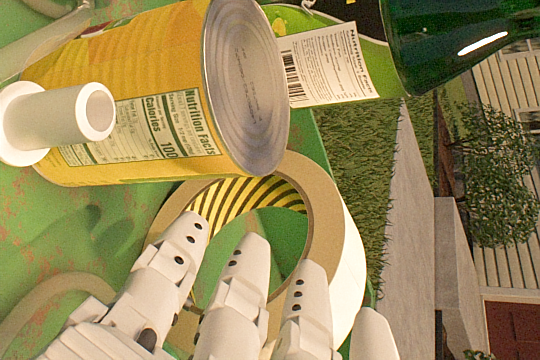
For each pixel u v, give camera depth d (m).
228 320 0.108
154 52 0.181
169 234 0.131
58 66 0.209
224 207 0.286
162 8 0.205
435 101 6.101
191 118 0.169
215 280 0.316
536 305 4.336
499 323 4.297
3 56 0.218
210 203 0.282
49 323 0.207
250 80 0.195
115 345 0.058
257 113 0.194
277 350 0.121
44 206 0.218
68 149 0.202
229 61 0.184
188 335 0.210
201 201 0.279
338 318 0.205
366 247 2.457
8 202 0.204
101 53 0.198
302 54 0.238
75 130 0.150
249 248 0.145
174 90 0.172
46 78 0.210
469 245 5.150
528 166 5.978
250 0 0.216
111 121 0.160
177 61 0.173
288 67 0.243
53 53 0.218
